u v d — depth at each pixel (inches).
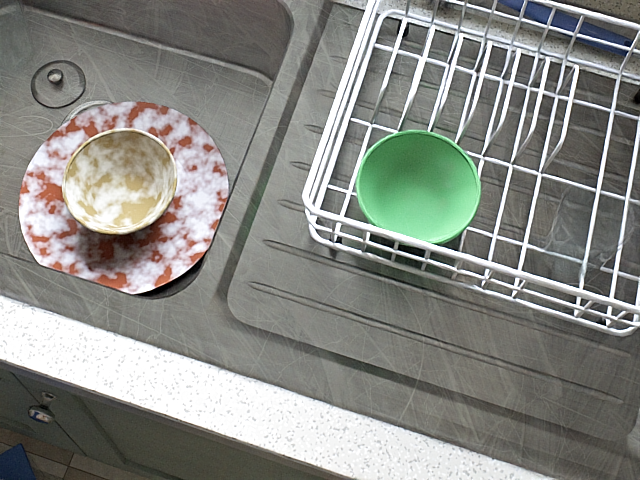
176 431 49.35
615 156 44.07
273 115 44.37
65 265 46.96
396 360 39.25
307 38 46.48
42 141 50.79
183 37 52.83
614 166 43.82
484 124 44.71
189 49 53.55
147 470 63.17
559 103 45.36
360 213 42.37
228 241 41.31
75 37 54.02
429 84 45.56
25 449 70.24
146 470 63.17
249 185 42.62
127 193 49.01
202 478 60.10
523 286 37.70
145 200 48.85
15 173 49.85
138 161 49.46
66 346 39.03
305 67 45.83
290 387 38.34
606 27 47.25
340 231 41.93
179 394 38.22
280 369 38.68
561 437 37.70
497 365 39.21
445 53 46.44
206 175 49.58
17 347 38.96
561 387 38.89
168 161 48.21
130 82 52.69
